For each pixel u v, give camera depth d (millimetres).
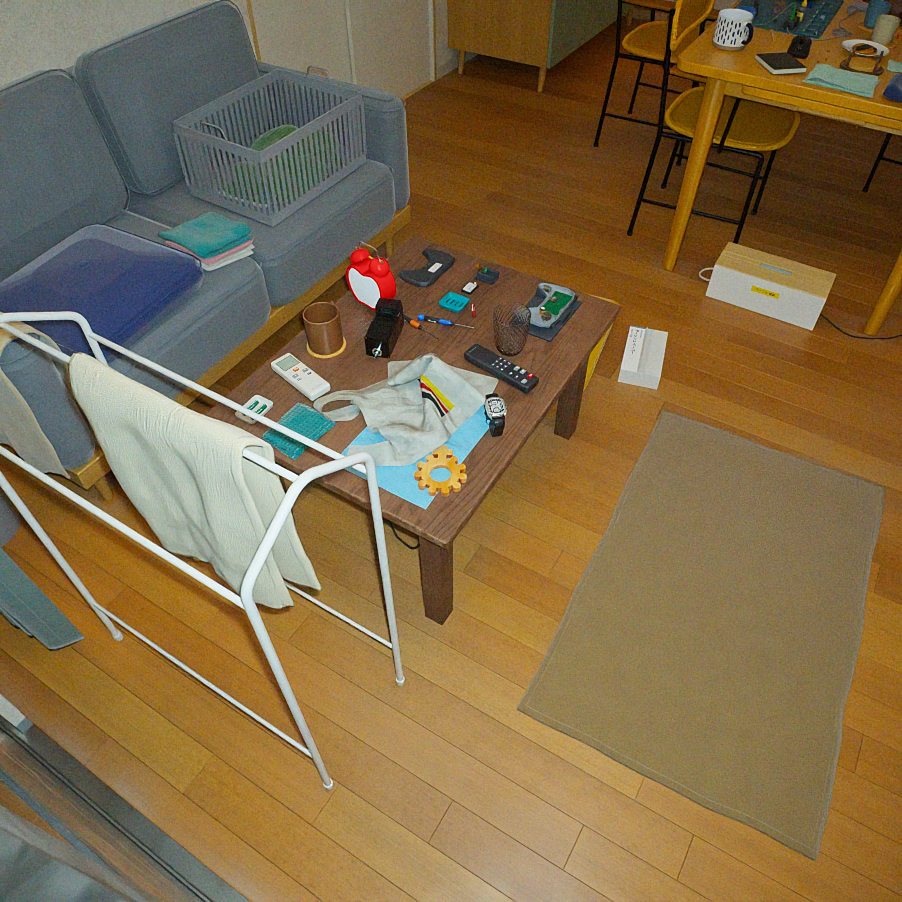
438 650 1573
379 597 1663
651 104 3475
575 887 1262
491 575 1700
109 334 1575
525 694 1494
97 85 1867
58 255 1703
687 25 2334
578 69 3778
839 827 1320
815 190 2910
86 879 330
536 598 1658
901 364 2190
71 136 1811
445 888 1264
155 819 1342
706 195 2880
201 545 1140
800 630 1588
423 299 1731
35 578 1701
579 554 1737
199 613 1637
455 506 1313
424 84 3643
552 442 1983
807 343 2258
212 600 1660
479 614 1632
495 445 1412
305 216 2044
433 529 1279
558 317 1629
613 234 2686
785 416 2043
